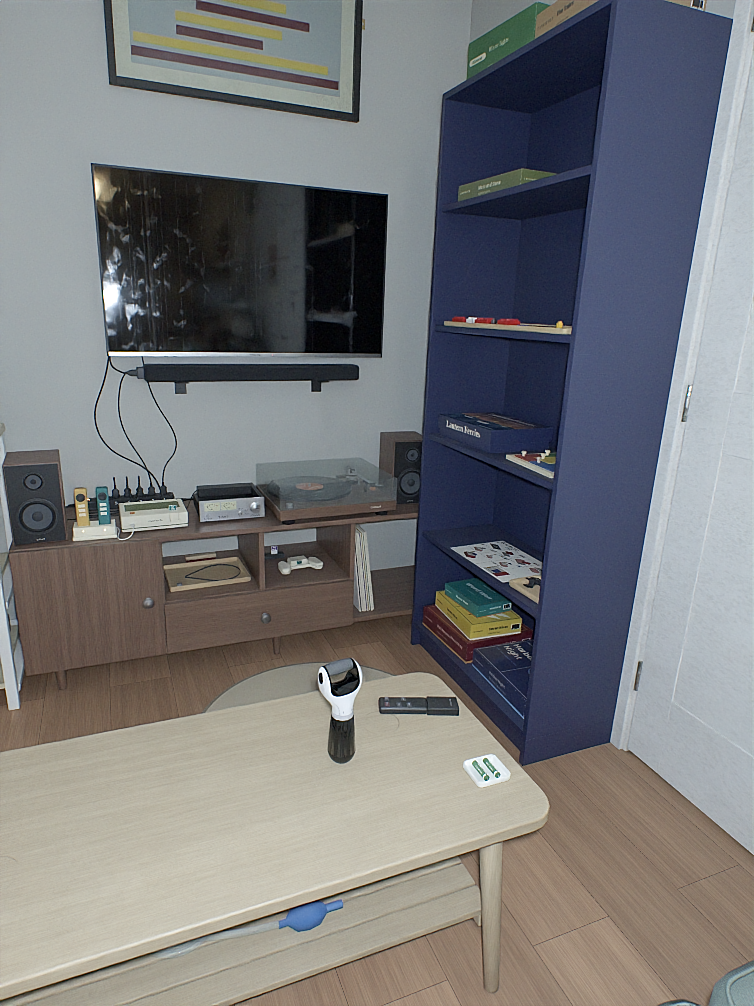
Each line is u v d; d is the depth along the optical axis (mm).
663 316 1505
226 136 2086
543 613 1634
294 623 2219
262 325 2219
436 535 2222
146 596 1996
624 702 1811
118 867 910
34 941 801
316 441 2503
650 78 1317
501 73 1648
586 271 1392
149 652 2053
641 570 1712
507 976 1205
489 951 1145
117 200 1953
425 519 2252
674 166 1398
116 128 1969
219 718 1245
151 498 2259
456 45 2272
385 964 1220
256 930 1100
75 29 1864
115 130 1970
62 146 1932
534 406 2076
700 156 1416
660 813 1616
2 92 1843
